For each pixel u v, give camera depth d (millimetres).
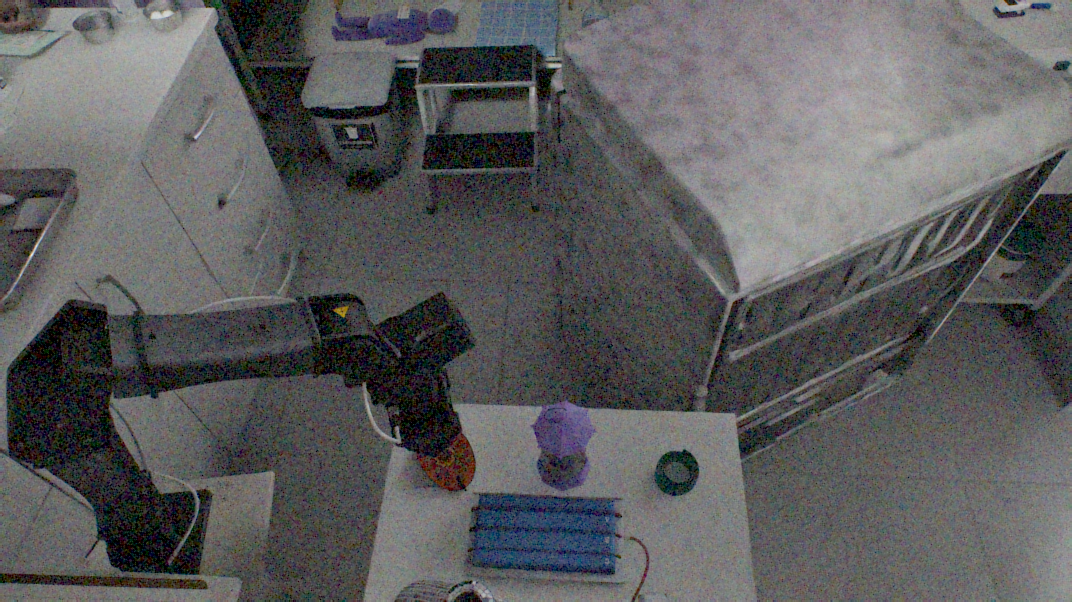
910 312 1581
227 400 1785
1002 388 1972
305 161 2616
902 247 1308
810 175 1124
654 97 1250
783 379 1525
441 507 955
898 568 1702
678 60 1309
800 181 1117
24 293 1160
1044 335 2009
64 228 1242
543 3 2667
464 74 2271
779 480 1840
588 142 1363
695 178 1129
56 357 625
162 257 1493
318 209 2470
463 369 2070
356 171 2521
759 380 1461
